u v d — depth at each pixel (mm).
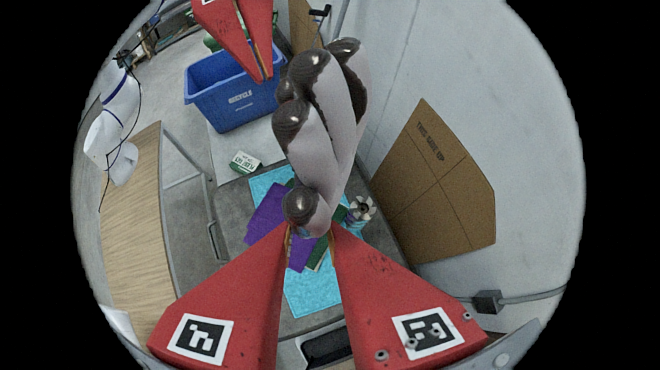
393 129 853
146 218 593
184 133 1464
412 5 431
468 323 51
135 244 555
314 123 65
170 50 1979
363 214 418
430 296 68
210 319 54
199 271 1118
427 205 764
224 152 874
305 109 64
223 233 556
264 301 69
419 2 401
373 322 59
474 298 587
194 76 746
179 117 1525
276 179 613
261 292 73
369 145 1131
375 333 54
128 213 593
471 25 311
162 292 510
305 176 84
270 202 582
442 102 539
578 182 181
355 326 64
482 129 442
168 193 1284
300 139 67
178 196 1280
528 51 205
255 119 931
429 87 560
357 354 59
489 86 365
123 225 574
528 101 277
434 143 625
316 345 662
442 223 709
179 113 1541
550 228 296
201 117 1520
